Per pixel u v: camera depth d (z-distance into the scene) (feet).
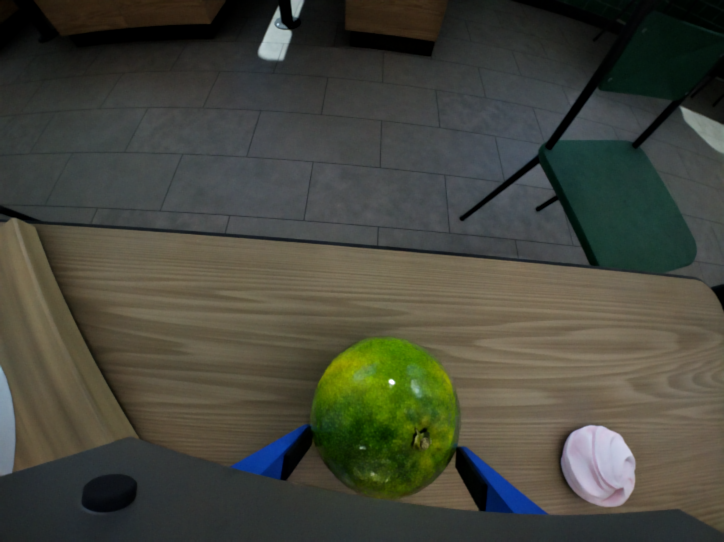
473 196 3.629
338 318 0.490
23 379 0.347
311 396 0.441
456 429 0.303
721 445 0.446
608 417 0.461
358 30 4.277
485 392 0.464
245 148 3.606
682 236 1.864
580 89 4.895
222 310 0.477
